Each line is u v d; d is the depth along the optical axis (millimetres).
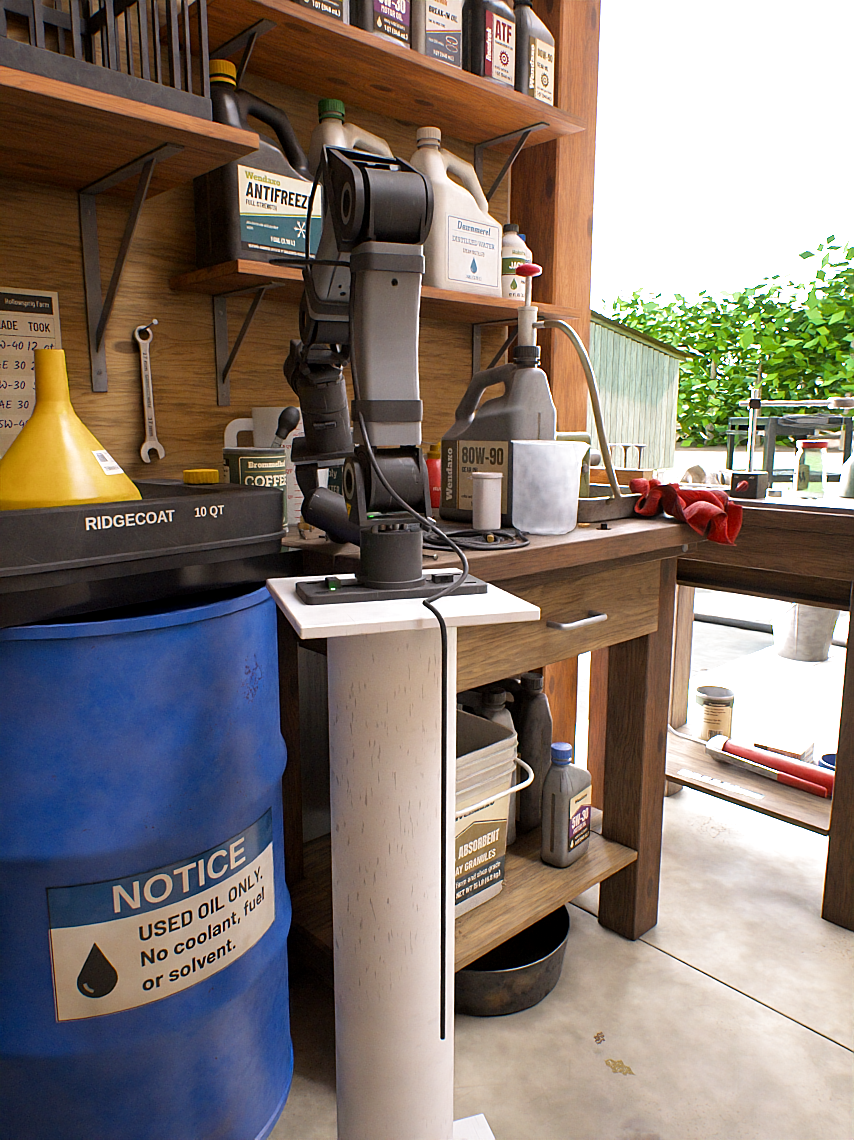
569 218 1829
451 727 857
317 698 1753
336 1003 917
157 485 1163
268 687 1041
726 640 3951
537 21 1638
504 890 1497
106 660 854
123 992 919
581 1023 1446
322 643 1389
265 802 1045
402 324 813
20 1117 929
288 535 1303
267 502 1048
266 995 1077
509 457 1364
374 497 821
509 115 1606
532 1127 1234
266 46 1309
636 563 1427
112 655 856
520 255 1685
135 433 1358
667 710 1640
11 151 1070
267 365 1507
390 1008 868
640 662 1577
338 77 1428
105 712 862
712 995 1516
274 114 1317
